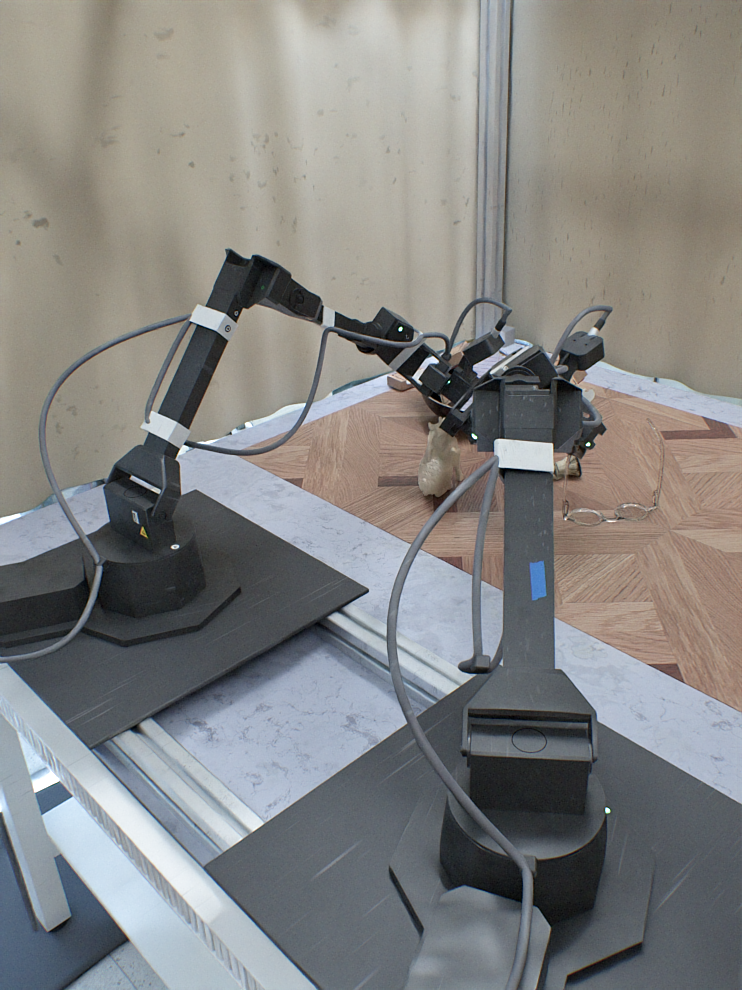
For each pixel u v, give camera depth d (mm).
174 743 928
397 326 1292
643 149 1648
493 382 824
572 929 711
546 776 700
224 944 780
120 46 1325
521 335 2027
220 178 1500
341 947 716
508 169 1891
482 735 713
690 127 1582
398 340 1312
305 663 1092
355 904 749
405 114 1726
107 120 1349
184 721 1014
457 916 674
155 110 1381
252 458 1574
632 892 737
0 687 1083
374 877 771
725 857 773
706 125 1563
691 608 1151
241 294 1082
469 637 1122
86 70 1302
